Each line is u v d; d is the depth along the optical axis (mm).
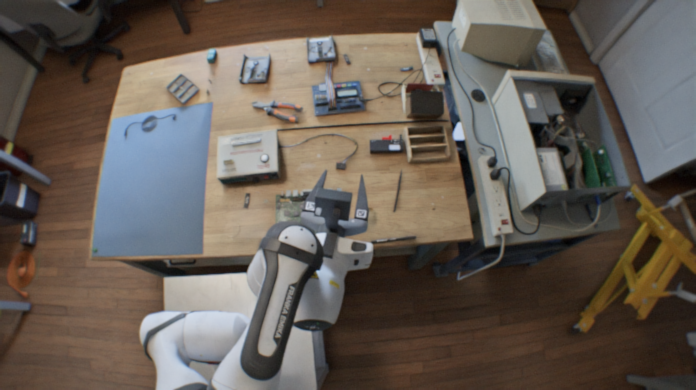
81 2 2097
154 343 696
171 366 646
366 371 1722
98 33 2448
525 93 1094
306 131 1291
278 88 1355
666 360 1640
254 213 1198
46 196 2072
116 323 1804
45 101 2352
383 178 1227
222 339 714
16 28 1948
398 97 1330
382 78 1359
